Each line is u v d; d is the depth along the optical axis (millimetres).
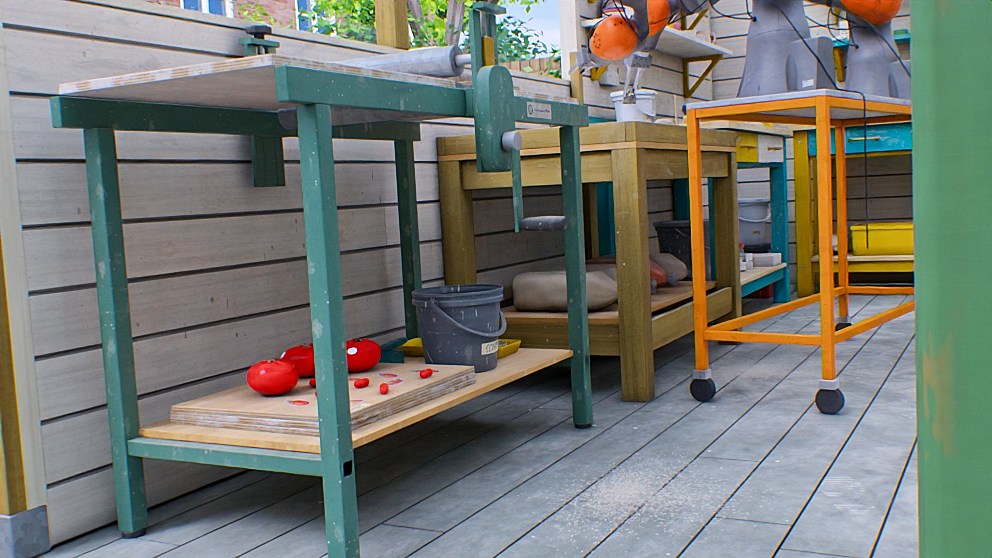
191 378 2156
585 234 3966
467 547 1743
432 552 1727
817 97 2505
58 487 1857
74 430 1889
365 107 1703
